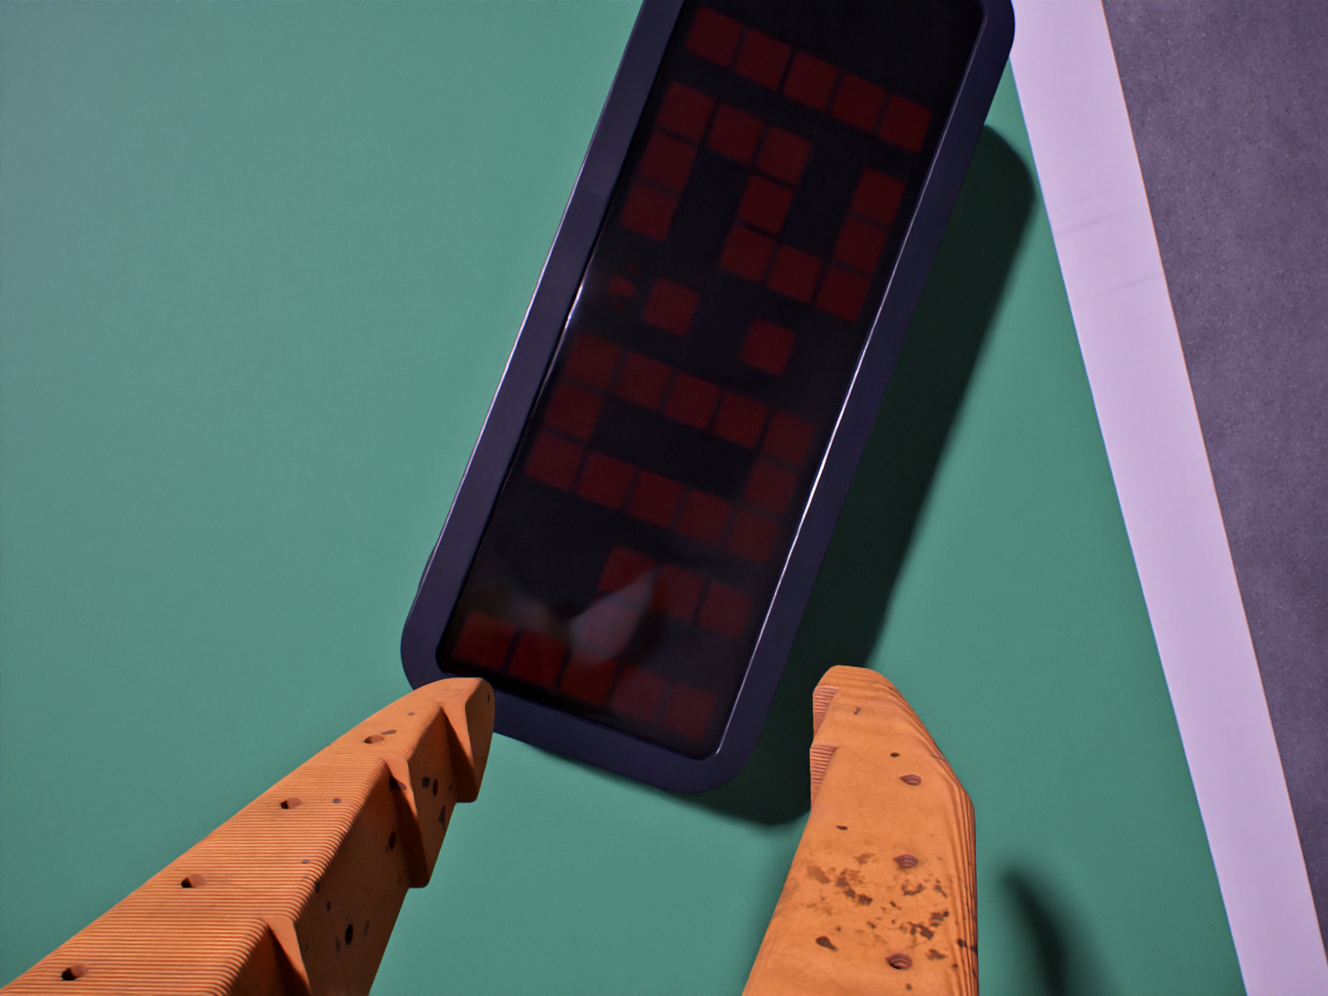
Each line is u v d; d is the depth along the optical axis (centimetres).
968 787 28.2
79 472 20.6
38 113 19.9
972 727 28.1
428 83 22.3
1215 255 120.7
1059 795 29.3
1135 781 30.2
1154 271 29.5
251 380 21.5
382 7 21.8
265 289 21.5
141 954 8.0
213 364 21.2
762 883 26.3
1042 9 27.6
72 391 20.4
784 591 21.0
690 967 25.8
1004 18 21.7
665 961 25.5
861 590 26.7
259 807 9.5
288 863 8.8
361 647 22.6
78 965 7.9
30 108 19.9
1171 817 30.7
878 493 26.7
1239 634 31.5
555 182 23.3
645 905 25.3
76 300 20.3
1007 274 27.5
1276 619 127.9
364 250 22.0
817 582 26.2
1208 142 119.2
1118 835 30.1
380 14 21.8
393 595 22.7
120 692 21.1
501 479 20.2
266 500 21.7
